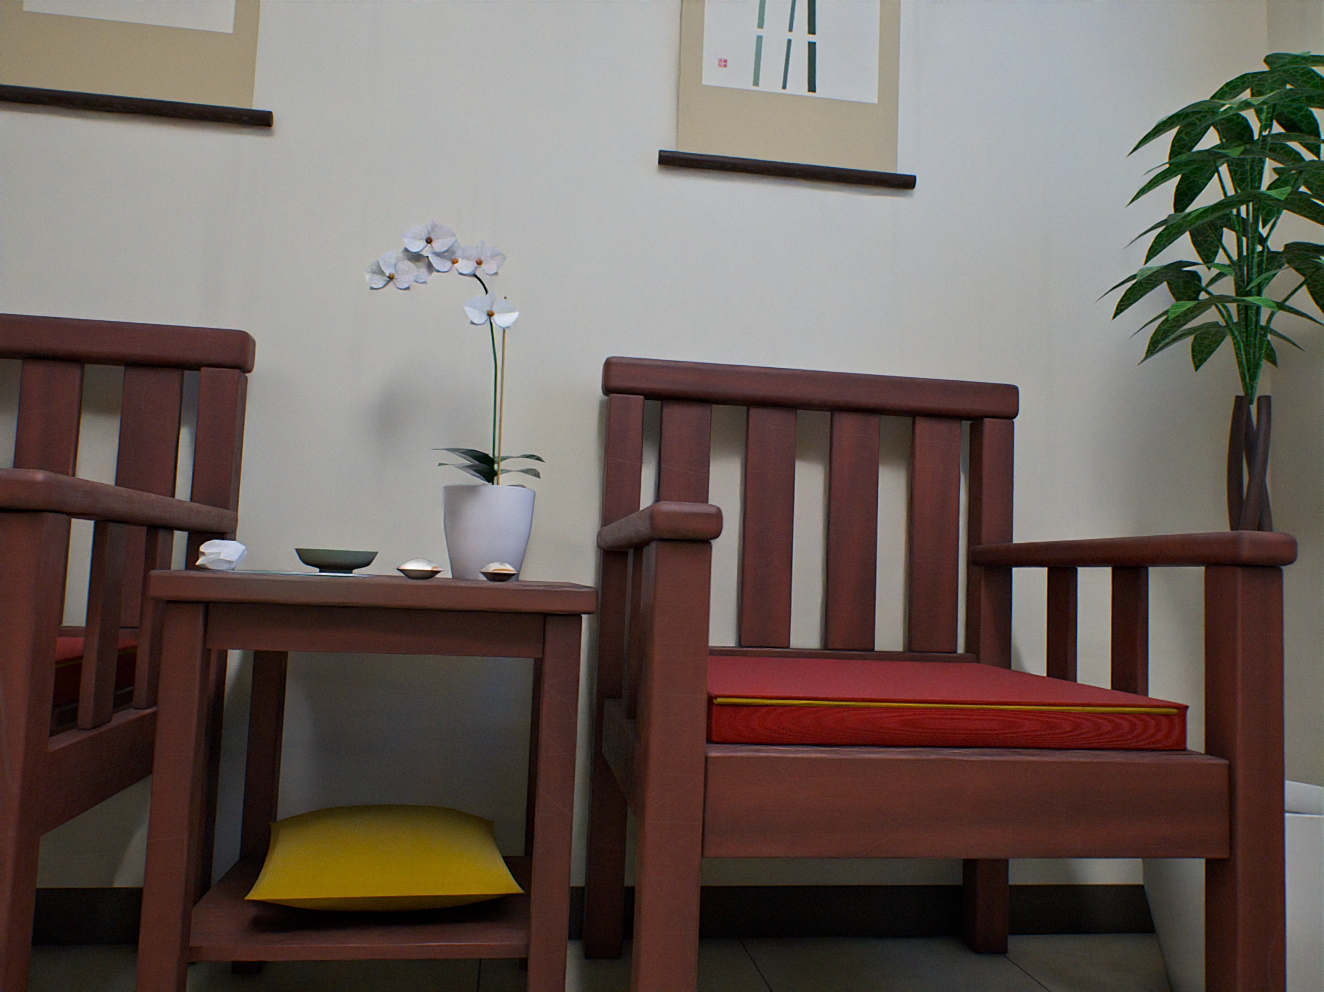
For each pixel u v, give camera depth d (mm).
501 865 1206
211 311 1577
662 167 1699
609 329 1666
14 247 1542
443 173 1645
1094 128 1820
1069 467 1765
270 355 1585
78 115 1570
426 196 1638
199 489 1470
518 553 1401
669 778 955
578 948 1546
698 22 1714
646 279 1681
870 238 1743
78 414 1474
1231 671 1057
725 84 1712
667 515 958
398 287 1409
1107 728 1078
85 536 1527
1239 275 1516
